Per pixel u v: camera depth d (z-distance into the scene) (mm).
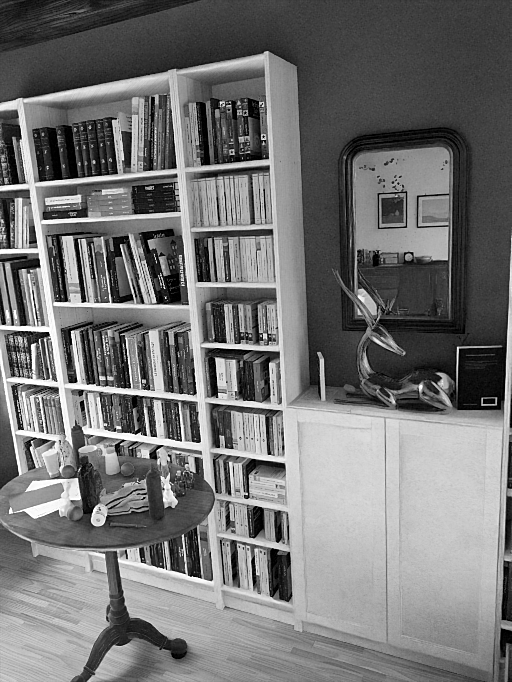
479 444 1960
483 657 2132
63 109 2691
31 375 2892
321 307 2403
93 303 2582
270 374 2294
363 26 2079
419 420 2037
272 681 2247
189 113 2187
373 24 2063
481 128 1993
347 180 2178
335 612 2380
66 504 2111
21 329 2811
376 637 2314
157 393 2543
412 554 2166
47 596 2837
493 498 1976
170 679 2287
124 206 2394
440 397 2046
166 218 2615
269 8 2207
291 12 2176
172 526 2002
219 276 2291
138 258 2430
